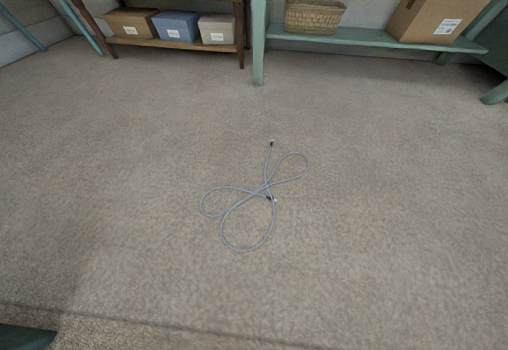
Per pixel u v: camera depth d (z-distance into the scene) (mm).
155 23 913
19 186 521
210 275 399
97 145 630
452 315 369
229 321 352
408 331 351
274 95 868
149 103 795
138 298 370
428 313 369
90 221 465
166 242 439
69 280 385
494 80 1042
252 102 825
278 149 645
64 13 1188
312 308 369
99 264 405
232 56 1137
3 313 349
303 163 608
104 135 662
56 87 852
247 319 355
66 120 707
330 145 666
